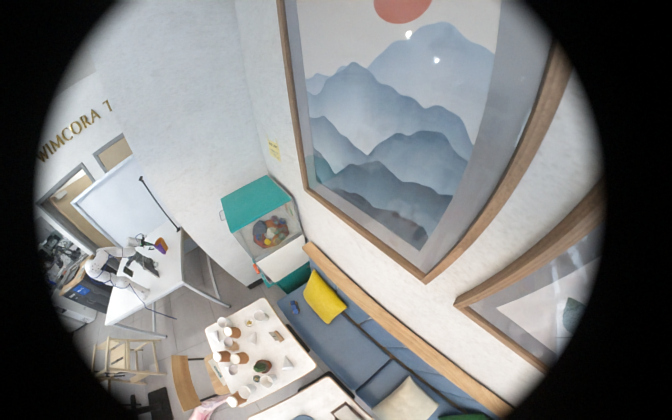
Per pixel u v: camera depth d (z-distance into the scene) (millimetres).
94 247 654
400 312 508
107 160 645
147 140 437
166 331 900
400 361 630
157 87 349
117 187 755
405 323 512
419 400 296
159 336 751
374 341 813
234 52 503
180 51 323
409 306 434
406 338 447
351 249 606
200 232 914
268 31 303
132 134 359
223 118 700
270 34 307
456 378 210
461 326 235
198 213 852
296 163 636
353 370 614
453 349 275
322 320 964
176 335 909
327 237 752
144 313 967
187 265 1782
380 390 456
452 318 263
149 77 292
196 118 590
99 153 538
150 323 893
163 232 1229
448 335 288
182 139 589
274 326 731
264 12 251
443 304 285
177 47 300
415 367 461
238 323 722
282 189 890
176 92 435
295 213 889
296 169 664
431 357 334
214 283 1412
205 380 600
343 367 643
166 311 1118
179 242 1122
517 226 104
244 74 623
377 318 562
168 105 440
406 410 268
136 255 748
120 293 540
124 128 312
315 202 668
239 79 624
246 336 656
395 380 491
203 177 785
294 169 681
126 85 226
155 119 423
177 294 1367
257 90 601
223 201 825
